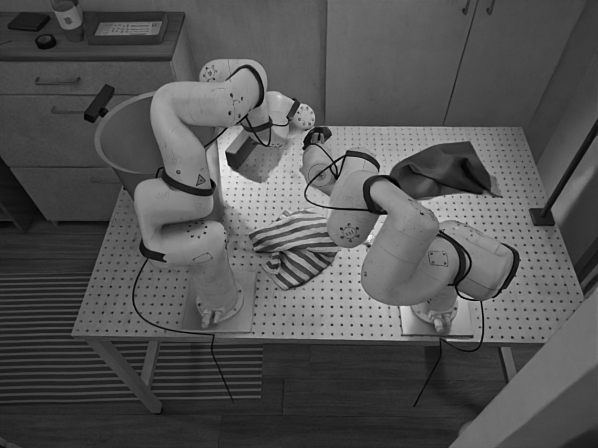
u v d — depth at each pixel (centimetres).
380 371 190.9
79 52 159.4
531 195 149.3
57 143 190.3
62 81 167.0
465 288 90.7
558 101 204.0
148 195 96.2
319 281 131.8
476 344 122.1
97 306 128.1
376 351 195.9
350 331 122.8
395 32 177.6
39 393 187.3
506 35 178.1
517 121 210.3
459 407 182.2
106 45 161.7
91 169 201.9
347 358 194.3
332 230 86.3
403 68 189.7
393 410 181.8
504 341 120.6
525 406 42.1
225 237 105.0
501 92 198.3
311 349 196.8
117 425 180.0
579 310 33.5
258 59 189.7
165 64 160.9
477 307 126.4
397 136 166.2
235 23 177.8
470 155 159.8
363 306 127.0
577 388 35.3
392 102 203.0
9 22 171.0
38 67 162.6
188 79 182.5
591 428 43.6
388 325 123.6
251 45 184.8
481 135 165.9
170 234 102.0
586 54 186.3
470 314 125.2
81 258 225.5
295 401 184.3
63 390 187.8
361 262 135.3
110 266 135.7
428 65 188.5
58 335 201.8
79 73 164.2
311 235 133.8
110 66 161.8
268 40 183.1
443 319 122.3
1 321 206.1
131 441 176.6
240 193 151.4
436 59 186.4
